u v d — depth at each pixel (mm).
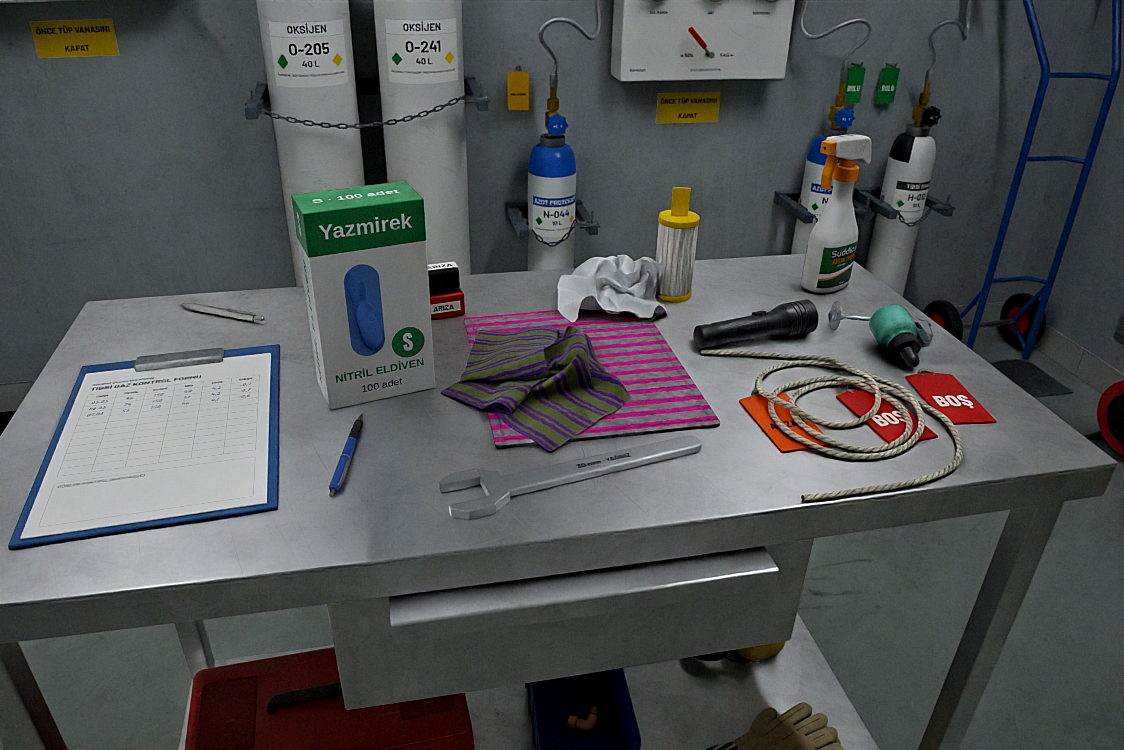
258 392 928
